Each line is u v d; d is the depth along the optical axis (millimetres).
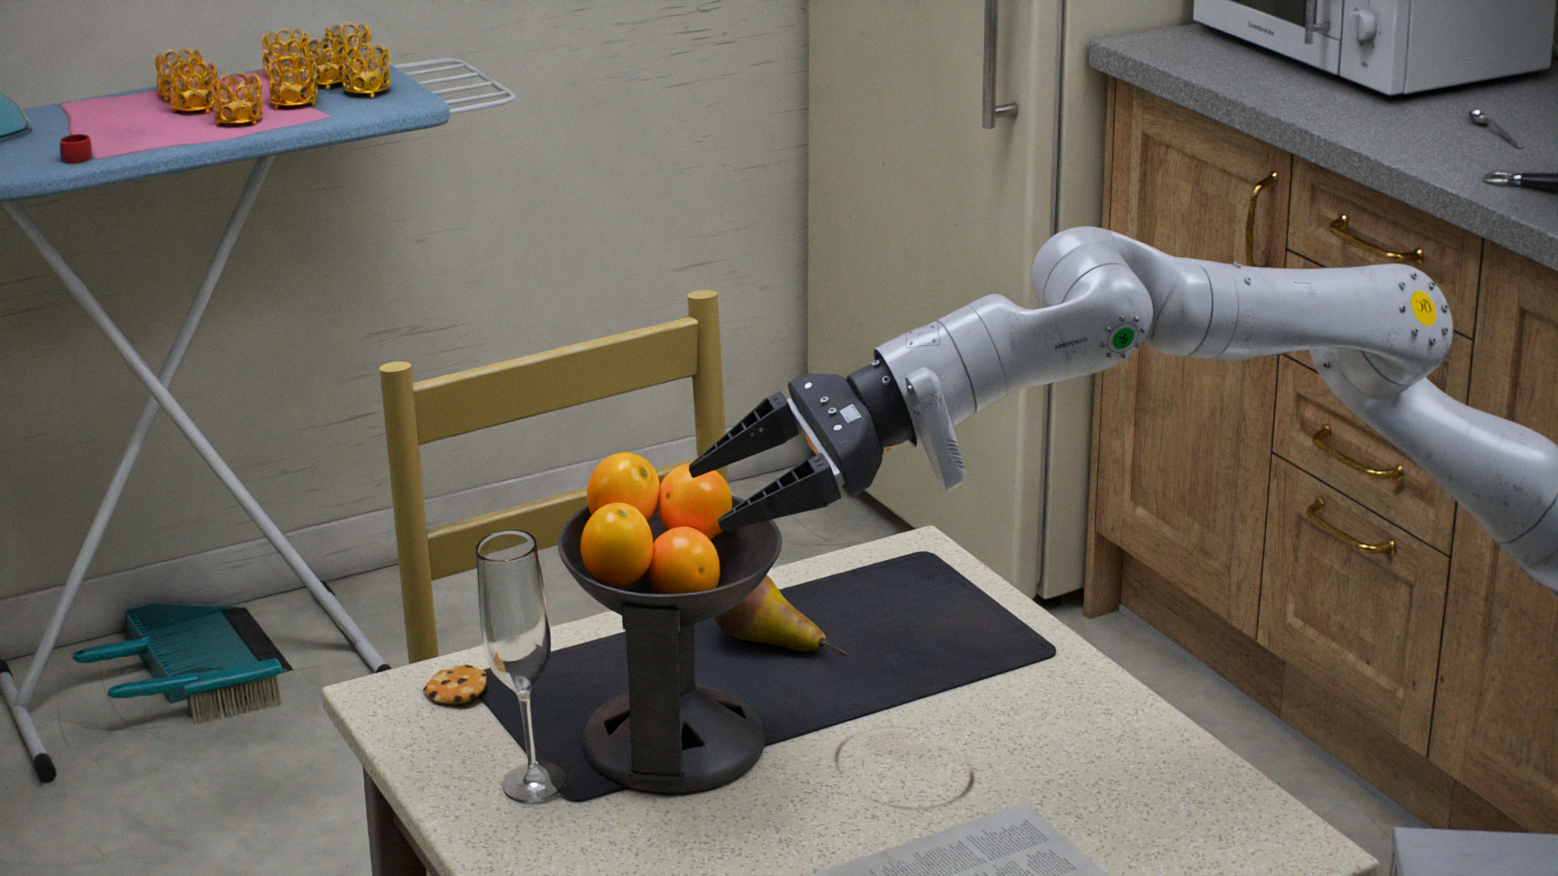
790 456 4547
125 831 3434
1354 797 3494
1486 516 1978
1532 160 3117
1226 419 3578
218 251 3646
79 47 3649
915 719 2192
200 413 3941
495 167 4071
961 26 3796
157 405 3668
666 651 2020
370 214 3983
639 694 2045
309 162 3900
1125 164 3693
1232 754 2128
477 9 3964
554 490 4313
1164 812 2045
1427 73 3354
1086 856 1986
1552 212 2924
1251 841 2002
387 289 4041
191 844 3406
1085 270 1776
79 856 3373
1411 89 3347
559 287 4204
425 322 4096
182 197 3810
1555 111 3327
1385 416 1974
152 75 3722
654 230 4263
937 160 3932
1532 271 2944
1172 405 3693
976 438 3972
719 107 4250
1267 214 3403
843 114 4185
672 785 2075
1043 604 4048
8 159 3340
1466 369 3085
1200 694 3775
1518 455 1963
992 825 2031
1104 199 3759
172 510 3969
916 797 2073
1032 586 3963
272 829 3443
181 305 3866
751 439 1813
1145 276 1833
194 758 3618
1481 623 3138
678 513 2097
